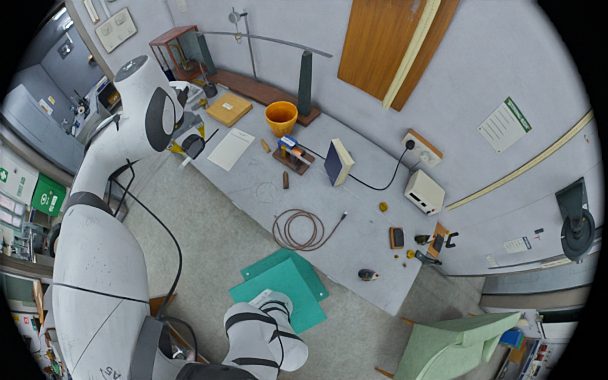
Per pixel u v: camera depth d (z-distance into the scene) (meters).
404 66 0.367
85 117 1.021
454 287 1.228
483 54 0.178
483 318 0.658
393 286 0.579
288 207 0.684
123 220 1.406
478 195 0.522
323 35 0.491
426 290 1.247
